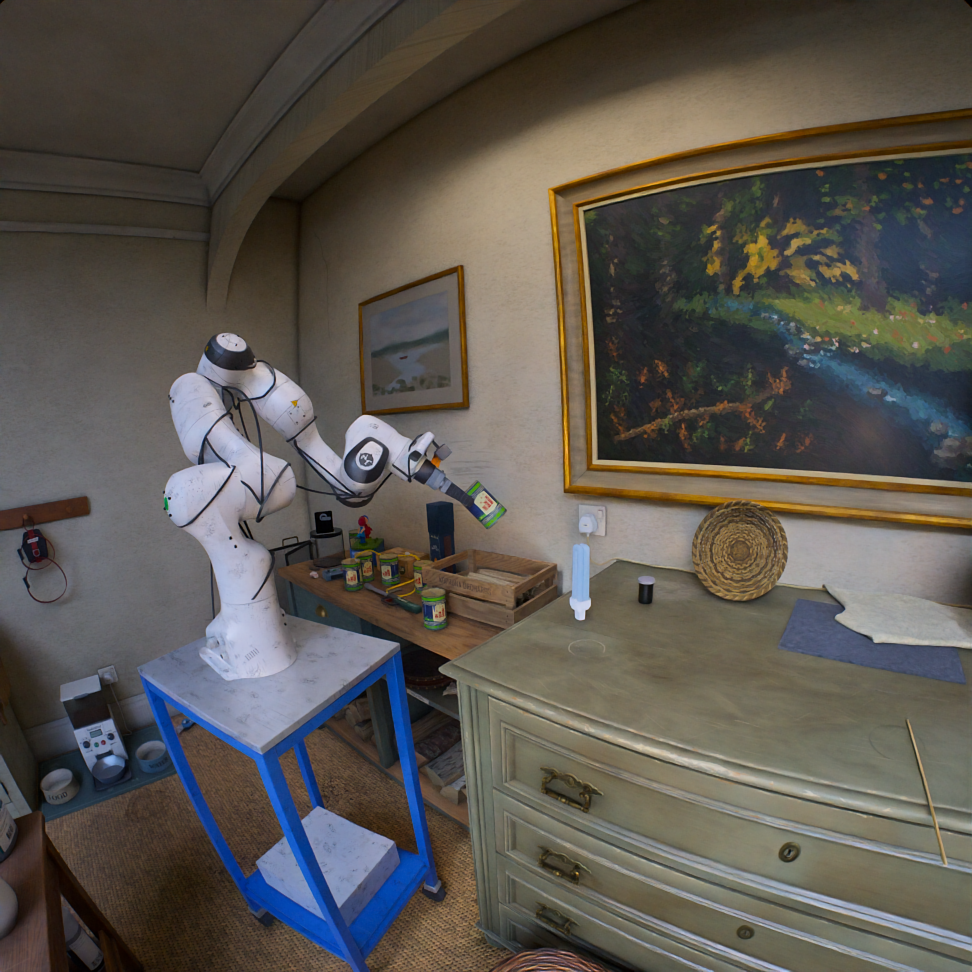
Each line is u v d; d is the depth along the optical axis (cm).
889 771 32.4
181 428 73.0
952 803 25.1
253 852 111.3
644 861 51.6
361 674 76.1
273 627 75.6
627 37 90.5
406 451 101.4
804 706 48.1
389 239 170.0
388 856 91.6
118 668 162.7
